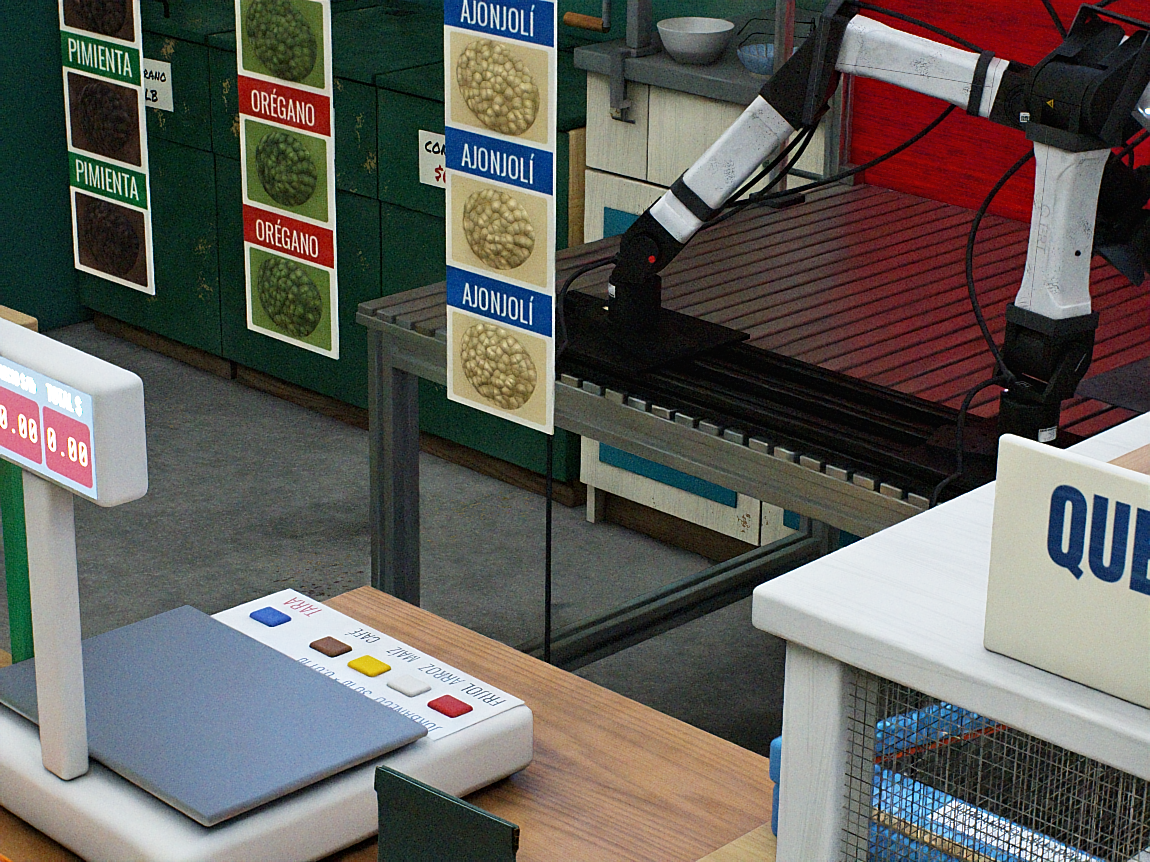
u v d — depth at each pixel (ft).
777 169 12.018
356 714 5.918
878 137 12.336
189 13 17.113
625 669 13.202
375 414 10.646
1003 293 10.765
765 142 9.312
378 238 15.796
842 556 3.329
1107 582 2.911
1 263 17.919
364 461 15.984
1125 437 3.769
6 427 5.442
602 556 14.605
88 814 5.615
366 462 15.968
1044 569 2.969
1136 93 8.152
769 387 9.293
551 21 3.590
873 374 9.766
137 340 18.078
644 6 13.774
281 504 15.285
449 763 5.920
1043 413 8.422
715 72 13.477
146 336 17.988
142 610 13.811
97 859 5.628
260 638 6.422
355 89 15.575
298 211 4.097
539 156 3.676
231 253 16.890
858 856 3.356
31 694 5.992
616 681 13.067
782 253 11.312
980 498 3.530
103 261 4.509
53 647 5.579
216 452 16.096
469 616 13.798
